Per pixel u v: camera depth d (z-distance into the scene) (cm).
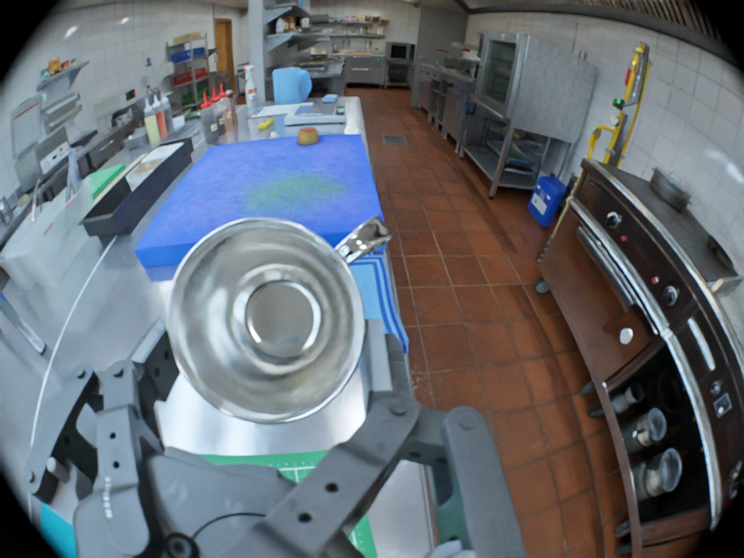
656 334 68.4
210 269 11.3
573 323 122.3
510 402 115.0
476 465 5.7
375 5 475.5
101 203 52.6
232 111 108.2
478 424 6.8
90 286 41.7
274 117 117.3
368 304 42.5
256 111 124.5
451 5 313.8
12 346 24.2
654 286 72.8
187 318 10.2
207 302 12.2
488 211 224.2
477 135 293.4
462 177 264.5
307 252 13.0
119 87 177.7
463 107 268.6
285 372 14.3
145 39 182.7
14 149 56.4
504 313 151.4
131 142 100.3
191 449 26.5
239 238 10.8
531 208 229.2
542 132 189.7
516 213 227.5
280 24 177.4
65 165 104.0
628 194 80.4
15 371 21.1
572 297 122.1
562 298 130.2
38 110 67.1
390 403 7.2
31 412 18.3
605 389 94.1
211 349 11.8
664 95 87.4
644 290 76.8
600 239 100.2
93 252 49.1
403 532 22.8
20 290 35.6
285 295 15.6
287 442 29.6
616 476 80.0
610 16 94.1
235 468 5.2
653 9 45.7
